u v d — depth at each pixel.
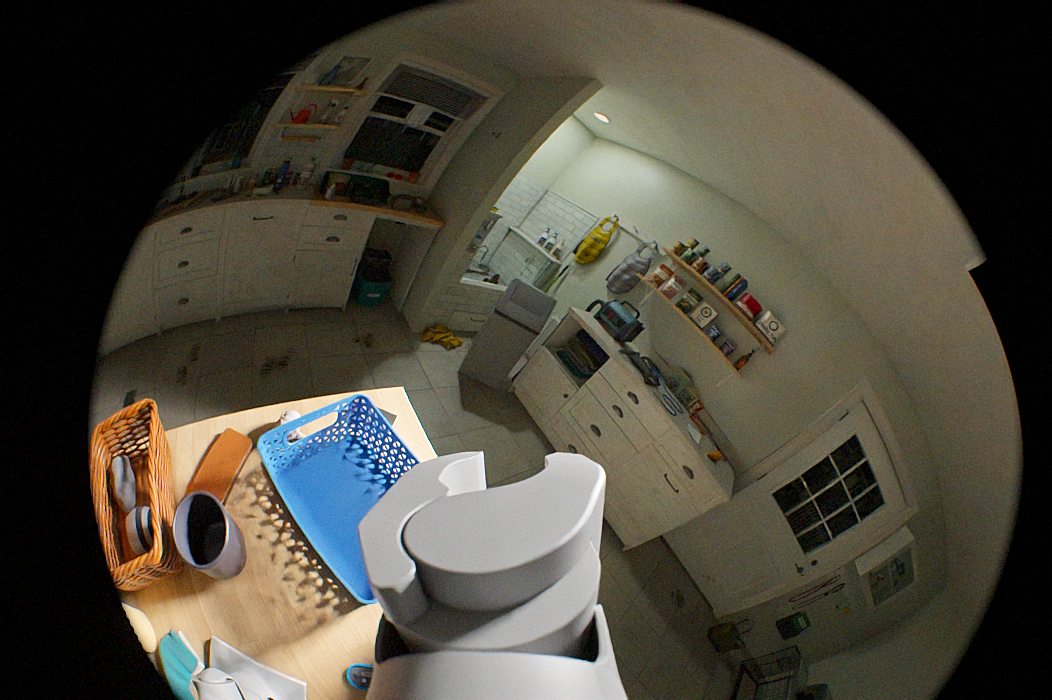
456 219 1.542
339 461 0.401
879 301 0.747
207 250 0.439
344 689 0.196
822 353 1.343
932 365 0.507
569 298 2.446
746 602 1.920
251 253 0.760
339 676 0.205
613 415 1.812
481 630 0.051
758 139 0.534
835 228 0.676
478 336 1.908
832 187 0.441
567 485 0.099
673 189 1.610
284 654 0.171
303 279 1.233
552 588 0.066
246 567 0.205
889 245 0.383
